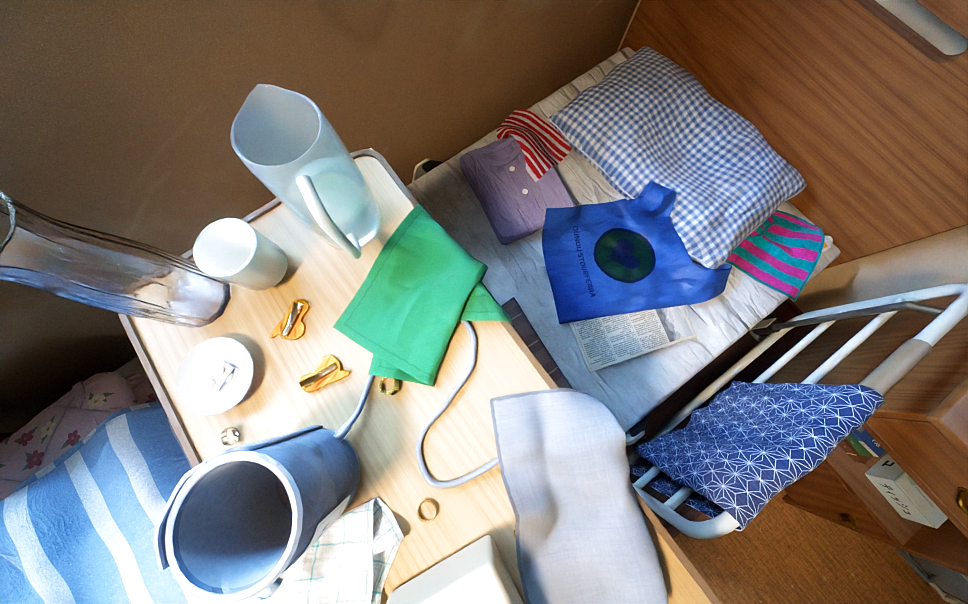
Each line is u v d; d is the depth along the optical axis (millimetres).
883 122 665
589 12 891
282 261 412
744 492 482
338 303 429
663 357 773
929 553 718
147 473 595
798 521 1046
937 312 558
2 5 345
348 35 572
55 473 589
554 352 778
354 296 429
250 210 747
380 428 394
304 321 424
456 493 378
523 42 834
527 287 813
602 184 875
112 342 819
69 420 634
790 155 828
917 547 739
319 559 344
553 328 790
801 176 794
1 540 532
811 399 552
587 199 865
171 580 548
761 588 1006
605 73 954
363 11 556
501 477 382
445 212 856
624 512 351
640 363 770
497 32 760
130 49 427
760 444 530
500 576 306
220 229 377
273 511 356
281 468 261
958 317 534
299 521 252
